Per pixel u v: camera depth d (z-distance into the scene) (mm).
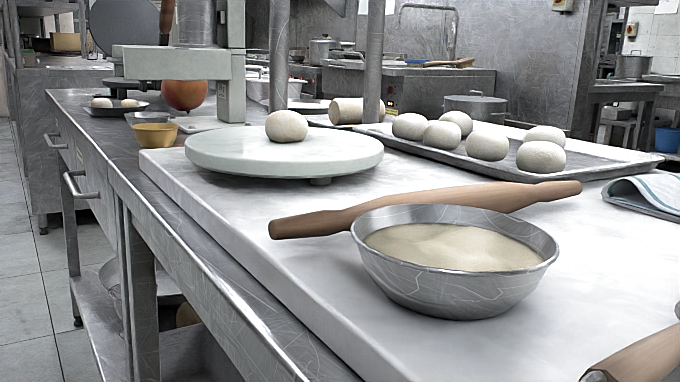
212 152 618
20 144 3371
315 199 582
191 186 613
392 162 775
